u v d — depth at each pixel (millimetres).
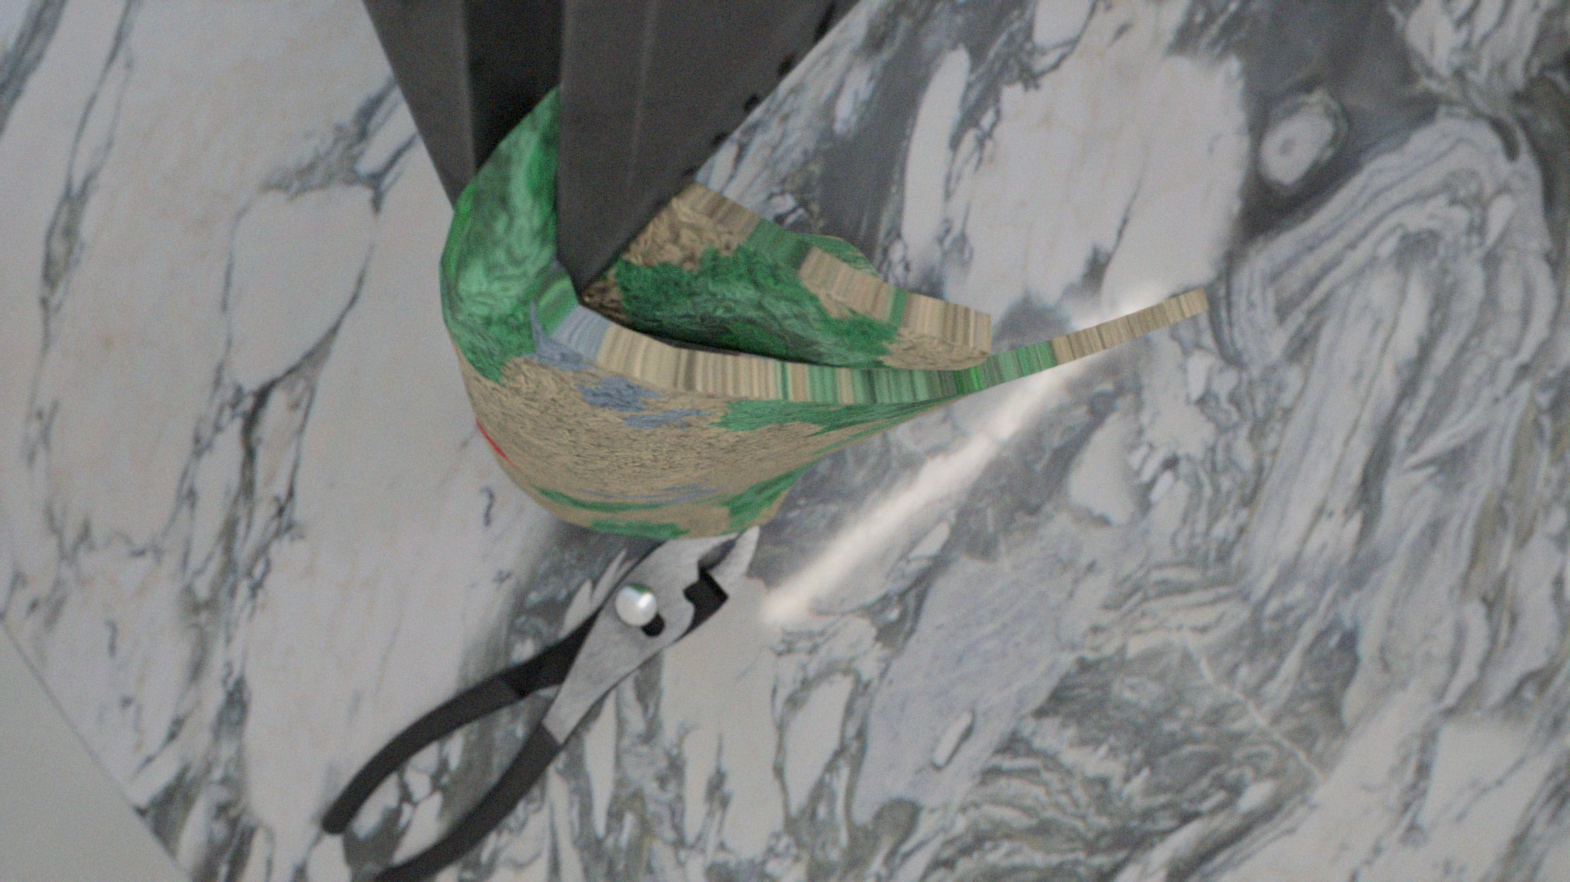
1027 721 306
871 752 307
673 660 307
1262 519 305
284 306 308
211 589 309
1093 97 304
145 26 308
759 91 61
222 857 310
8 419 310
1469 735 304
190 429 309
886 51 305
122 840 296
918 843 307
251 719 310
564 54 56
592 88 58
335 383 308
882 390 101
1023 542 306
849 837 307
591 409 94
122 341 309
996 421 305
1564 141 302
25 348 309
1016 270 305
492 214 70
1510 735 304
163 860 306
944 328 83
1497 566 304
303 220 308
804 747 307
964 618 306
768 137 306
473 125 67
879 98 305
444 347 307
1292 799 305
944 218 305
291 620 309
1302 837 305
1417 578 304
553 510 242
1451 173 303
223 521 309
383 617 309
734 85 52
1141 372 305
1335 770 305
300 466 308
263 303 308
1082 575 306
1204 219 304
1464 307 303
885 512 306
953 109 305
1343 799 305
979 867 307
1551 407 303
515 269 70
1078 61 304
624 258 85
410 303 307
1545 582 304
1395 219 303
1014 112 304
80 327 309
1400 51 303
